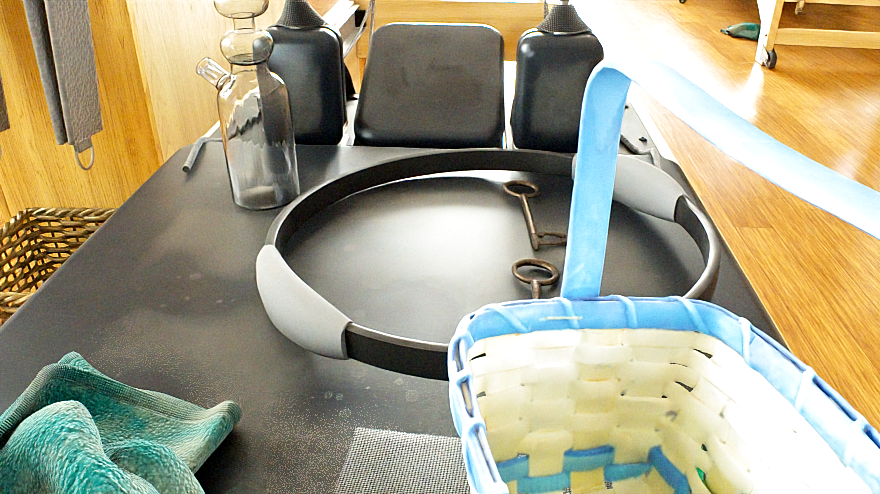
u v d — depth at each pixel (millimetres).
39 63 914
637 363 344
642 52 3193
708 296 468
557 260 578
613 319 332
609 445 359
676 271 567
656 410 353
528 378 338
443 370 410
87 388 396
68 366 392
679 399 347
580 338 338
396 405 424
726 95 2639
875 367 1230
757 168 185
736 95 2642
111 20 989
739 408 316
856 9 4319
